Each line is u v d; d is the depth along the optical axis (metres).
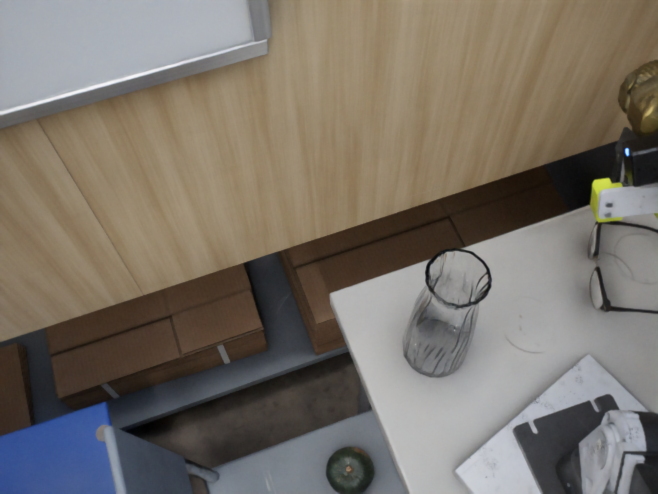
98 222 0.705
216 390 1.410
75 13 0.466
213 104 0.618
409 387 0.844
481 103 0.768
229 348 1.376
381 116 0.722
